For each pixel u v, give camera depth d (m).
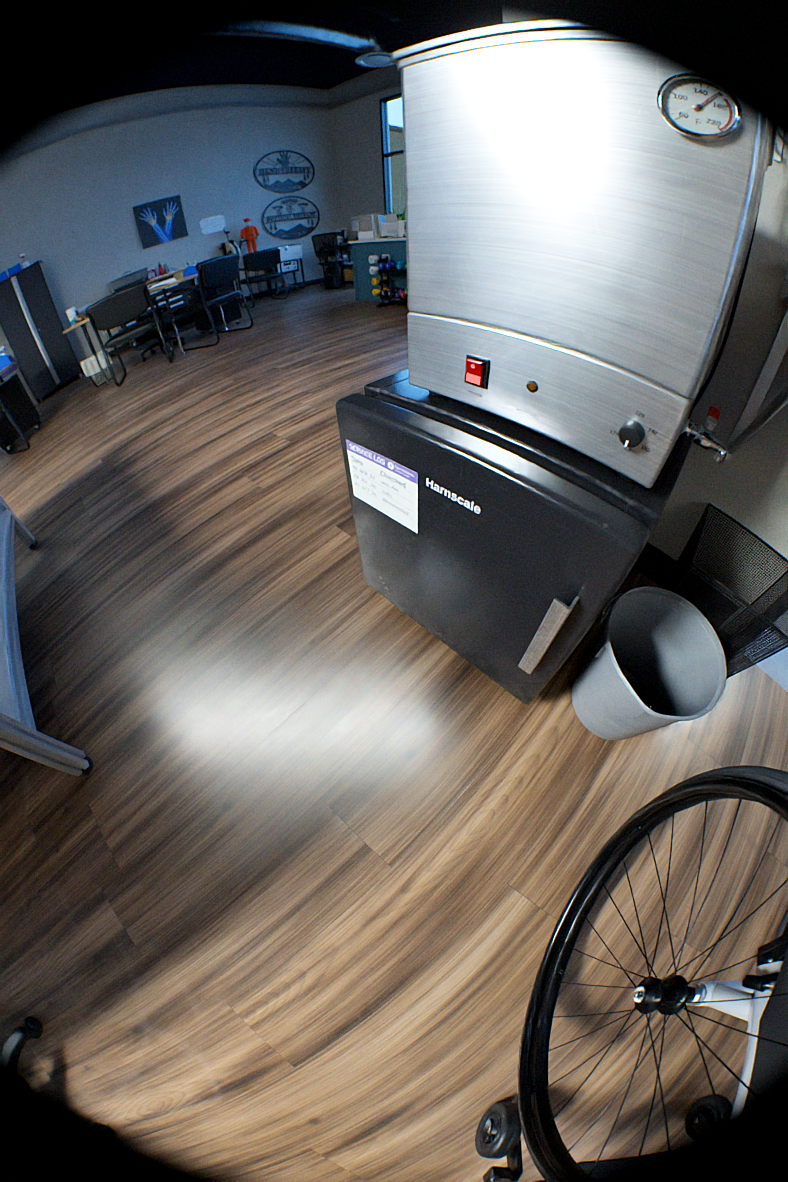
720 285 0.148
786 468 0.461
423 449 0.435
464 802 0.619
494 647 0.625
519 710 0.719
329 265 4.101
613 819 0.573
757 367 0.395
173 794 0.616
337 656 0.803
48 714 0.696
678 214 0.126
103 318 1.792
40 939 0.353
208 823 0.588
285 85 1.651
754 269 0.271
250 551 0.998
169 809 0.597
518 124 0.129
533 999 0.353
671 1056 0.232
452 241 0.271
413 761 0.668
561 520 0.358
